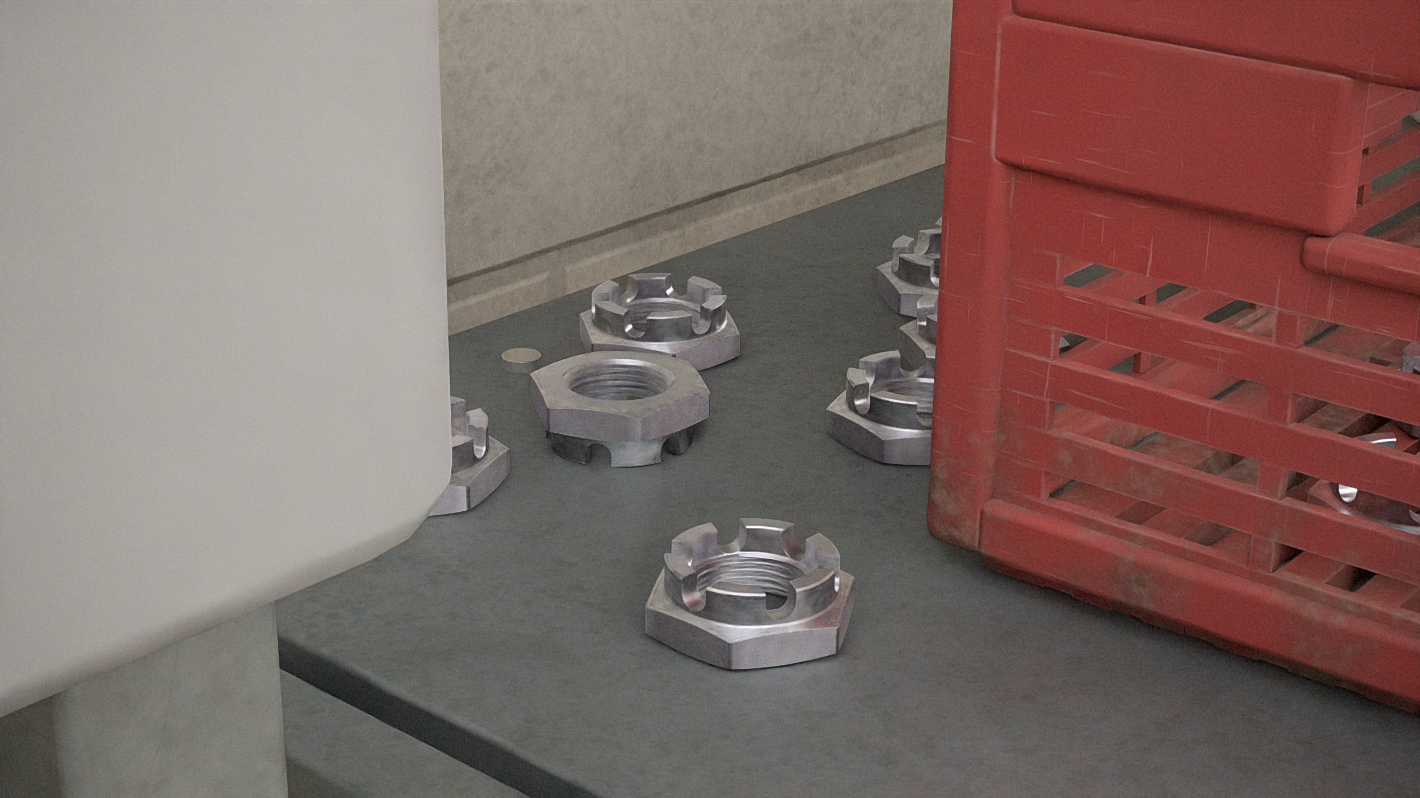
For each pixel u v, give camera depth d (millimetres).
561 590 577
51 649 220
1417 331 488
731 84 889
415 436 250
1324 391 506
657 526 611
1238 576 533
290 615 563
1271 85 489
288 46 223
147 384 221
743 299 774
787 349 732
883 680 536
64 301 211
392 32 233
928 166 1002
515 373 711
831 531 609
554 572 586
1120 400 540
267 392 232
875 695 530
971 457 568
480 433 626
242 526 234
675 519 615
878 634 557
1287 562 595
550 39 810
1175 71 503
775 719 519
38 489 214
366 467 245
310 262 232
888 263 782
